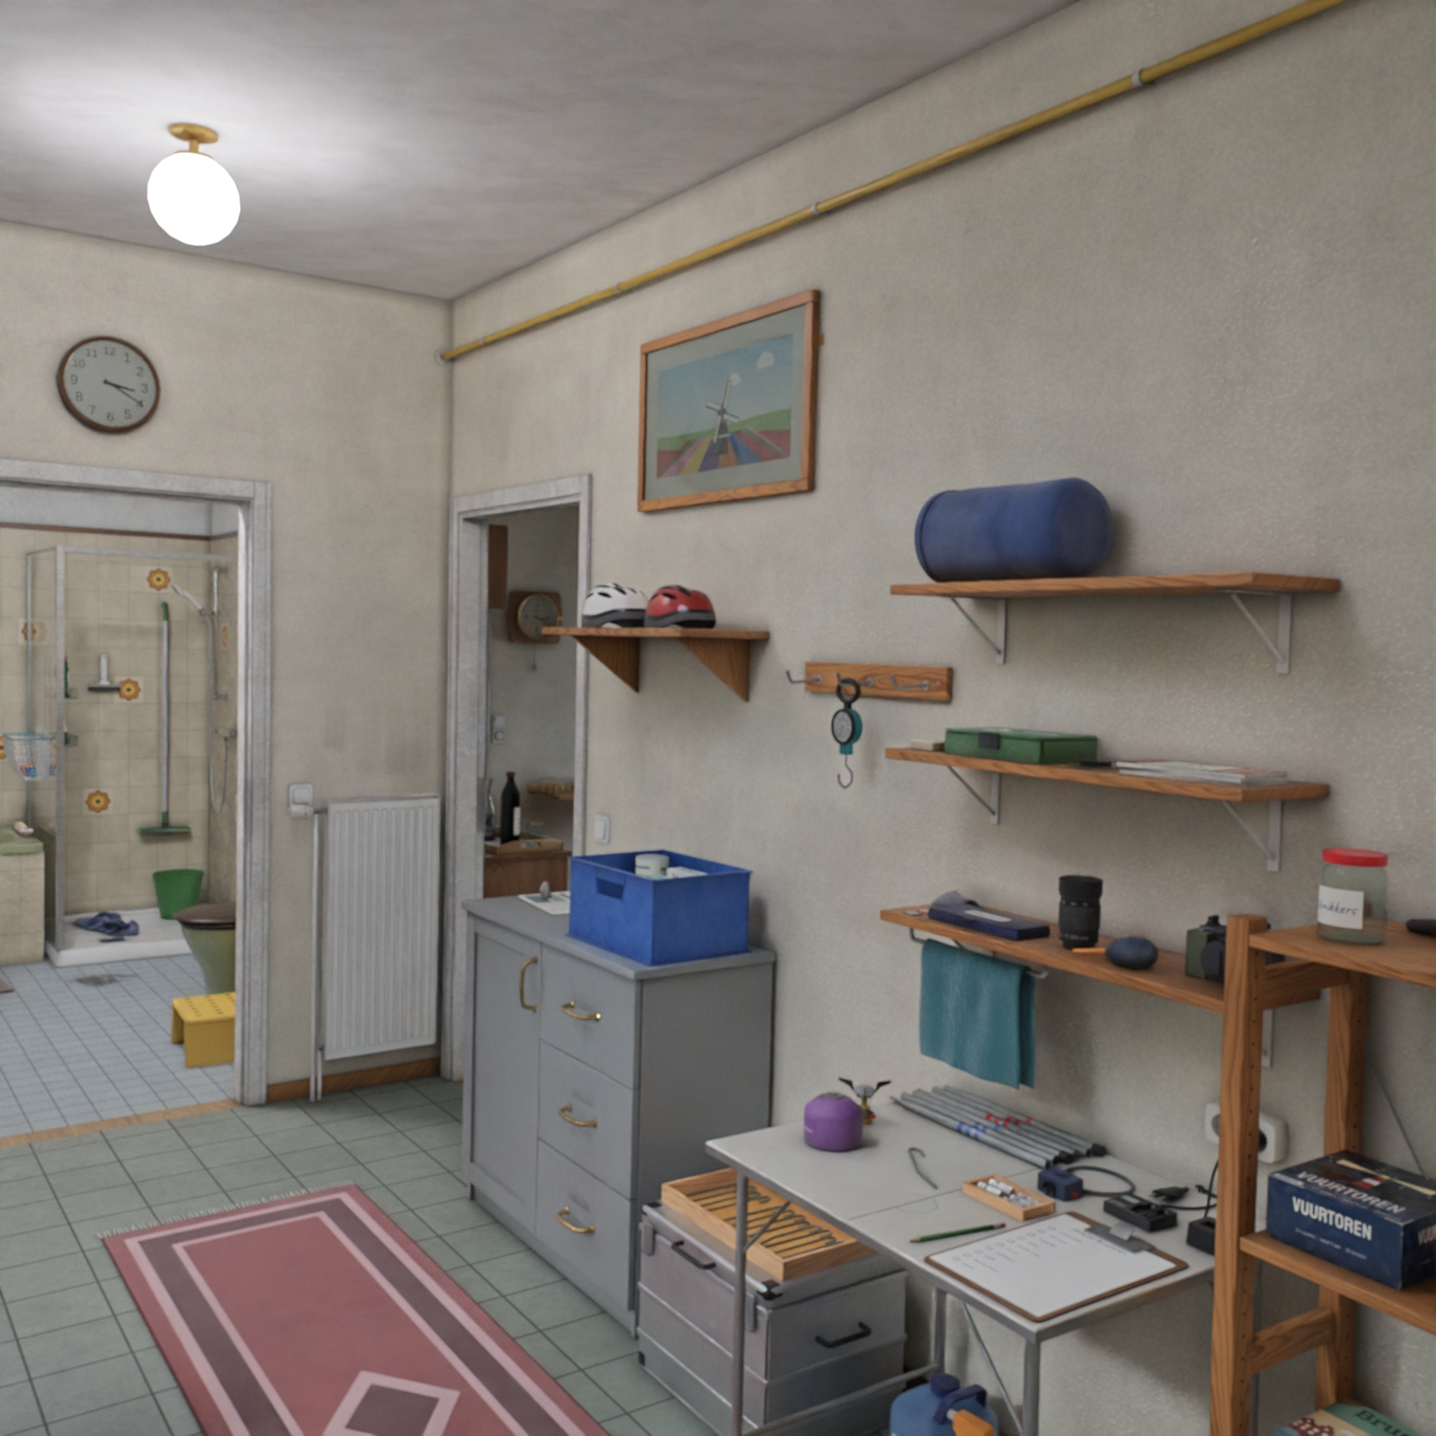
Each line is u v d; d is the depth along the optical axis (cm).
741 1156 246.2
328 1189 402.7
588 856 351.9
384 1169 419.5
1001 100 274.7
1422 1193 191.3
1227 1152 197.6
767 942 342.1
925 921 262.9
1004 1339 277.4
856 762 313.0
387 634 490.7
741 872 332.7
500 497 463.1
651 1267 305.2
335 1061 489.7
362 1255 360.7
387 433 486.5
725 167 350.3
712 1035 328.7
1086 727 257.9
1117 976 225.1
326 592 477.7
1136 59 247.9
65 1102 474.1
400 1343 317.0
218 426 454.8
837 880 319.1
